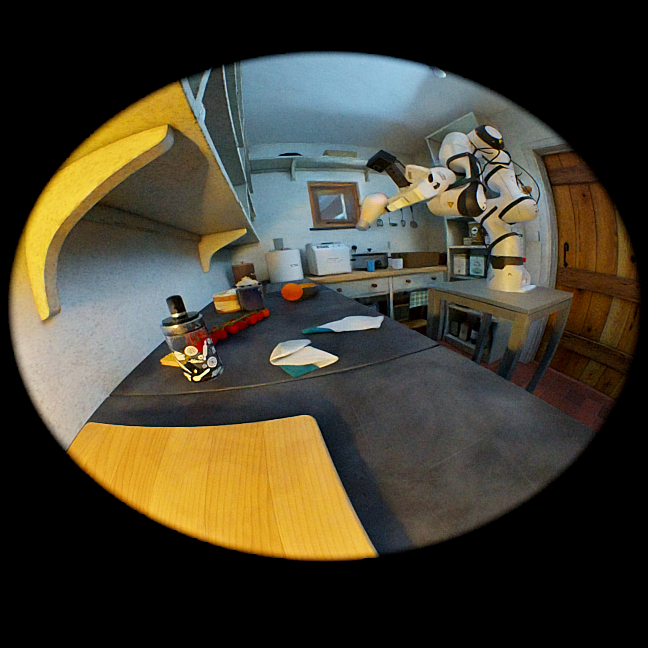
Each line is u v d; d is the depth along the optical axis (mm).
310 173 1551
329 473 104
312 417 171
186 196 325
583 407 504
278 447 133
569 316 842
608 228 406
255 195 1514
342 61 332
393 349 322
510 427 117
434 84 450
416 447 130
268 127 1059
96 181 94
